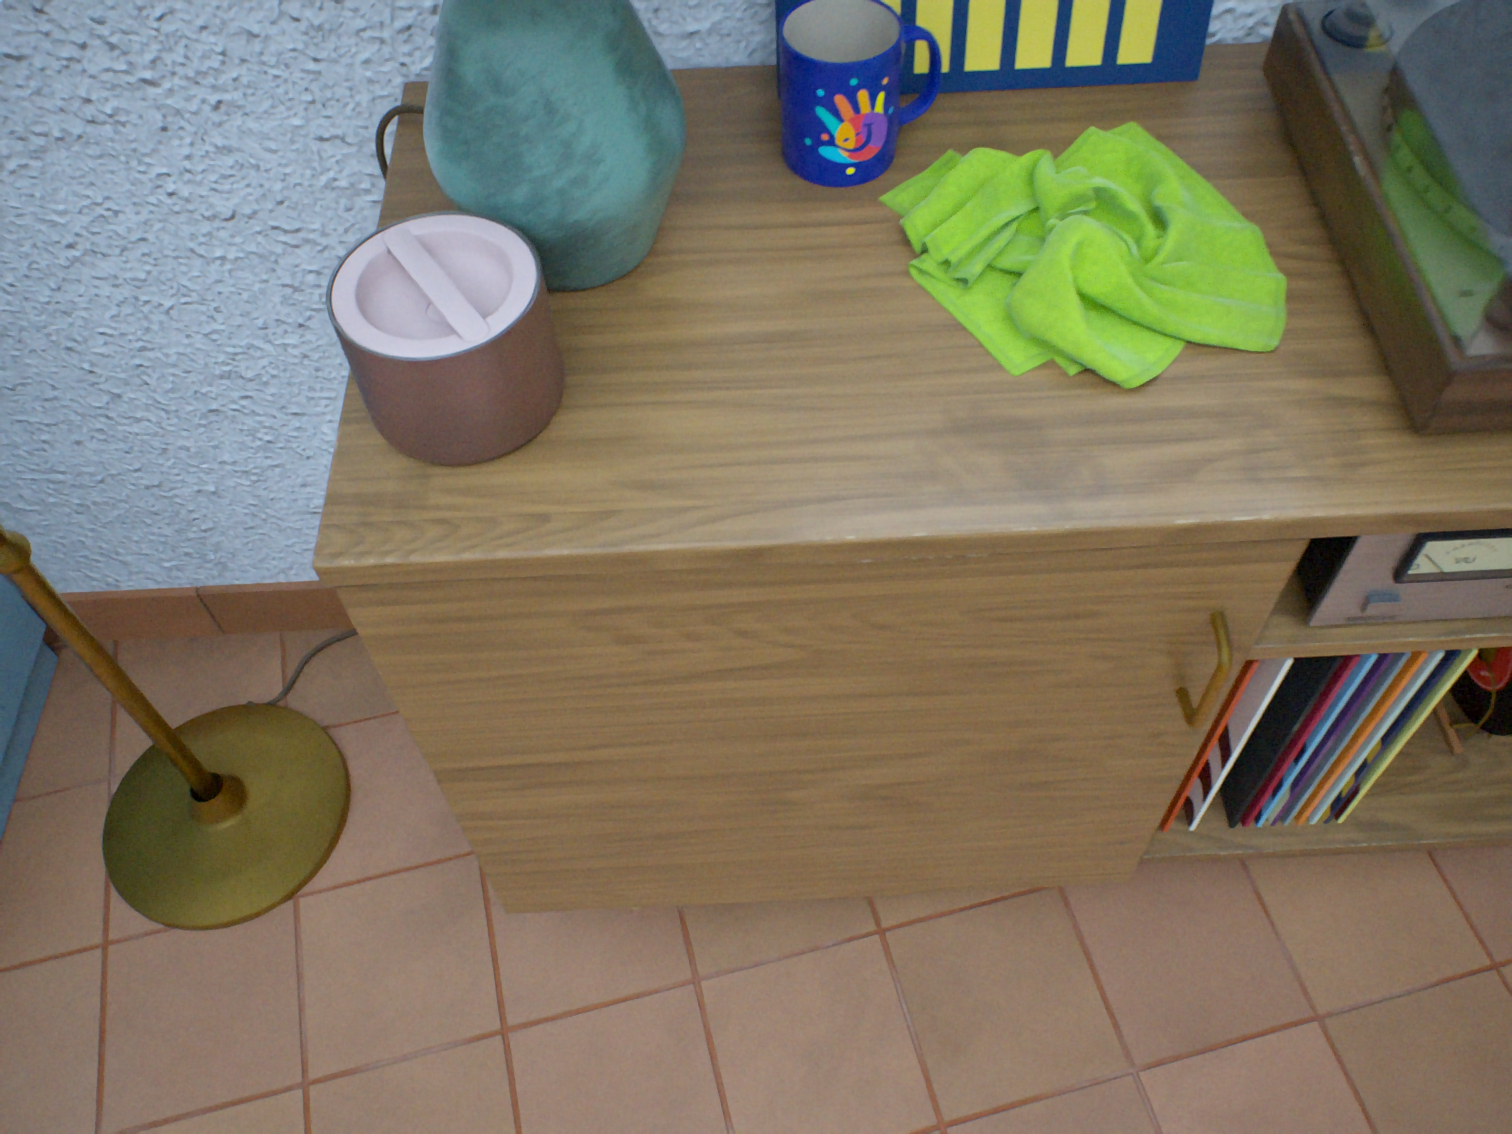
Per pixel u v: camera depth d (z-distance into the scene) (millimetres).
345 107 1048
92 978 1399
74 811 1512
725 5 990
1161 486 769
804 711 925
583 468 787
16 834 1497
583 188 776
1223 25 1022
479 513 770
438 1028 1360
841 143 898
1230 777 1223
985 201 883
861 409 809
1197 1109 1296
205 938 1421
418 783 1522
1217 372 820
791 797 1039
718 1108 1308
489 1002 1374
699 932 1412
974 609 826
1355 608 916
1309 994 1359
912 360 832
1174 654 882
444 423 751
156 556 1524
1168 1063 1322
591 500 773
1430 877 1427
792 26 894
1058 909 1417
